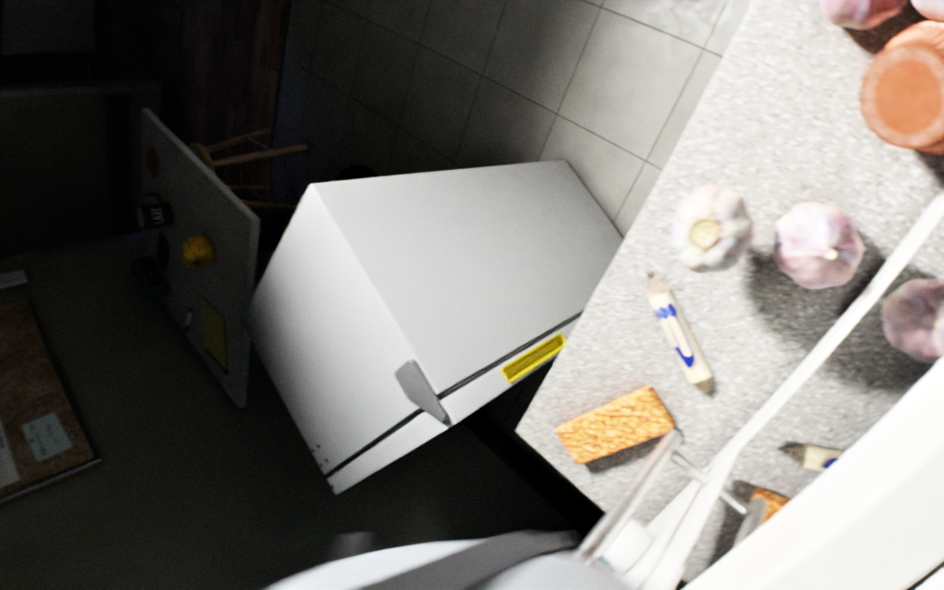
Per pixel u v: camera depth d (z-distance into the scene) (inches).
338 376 35.10
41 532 42.57
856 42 11.01
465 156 64.85
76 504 46.20
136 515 47.82
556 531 63.18
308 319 35.70
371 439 34.50
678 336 15.80
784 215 13.28
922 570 4.26
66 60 146.82
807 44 11.75
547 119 55.93
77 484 47.82
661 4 44.81
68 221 114.53
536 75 55.30
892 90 8.98
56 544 42.37
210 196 51.61
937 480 4.07
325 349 35.27
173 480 52.31
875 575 4.61
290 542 51.47
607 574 2.40
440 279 33.47
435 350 29.98
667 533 13.46
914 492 4.23
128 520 47.10
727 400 15.70
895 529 4.41
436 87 64.89
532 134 57.68
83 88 100.10
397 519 57.76
